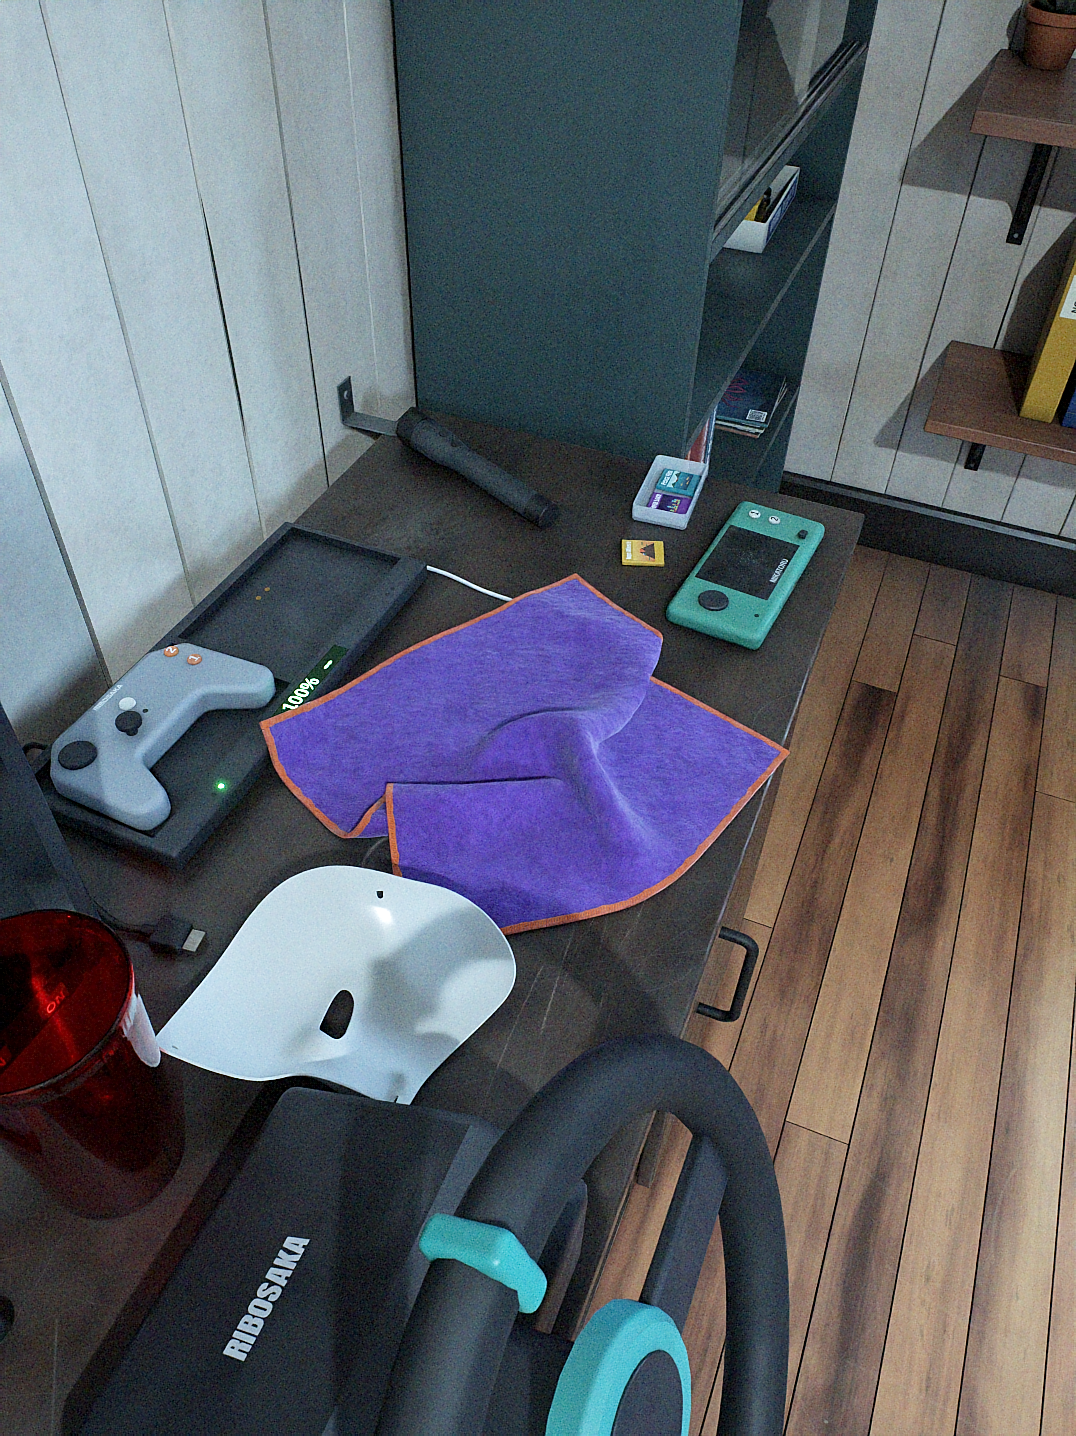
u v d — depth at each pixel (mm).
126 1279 510
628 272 981
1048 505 1987
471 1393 272
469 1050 599
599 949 647
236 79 783
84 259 700
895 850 1623
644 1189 1258
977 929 1526
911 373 1927
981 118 1340
